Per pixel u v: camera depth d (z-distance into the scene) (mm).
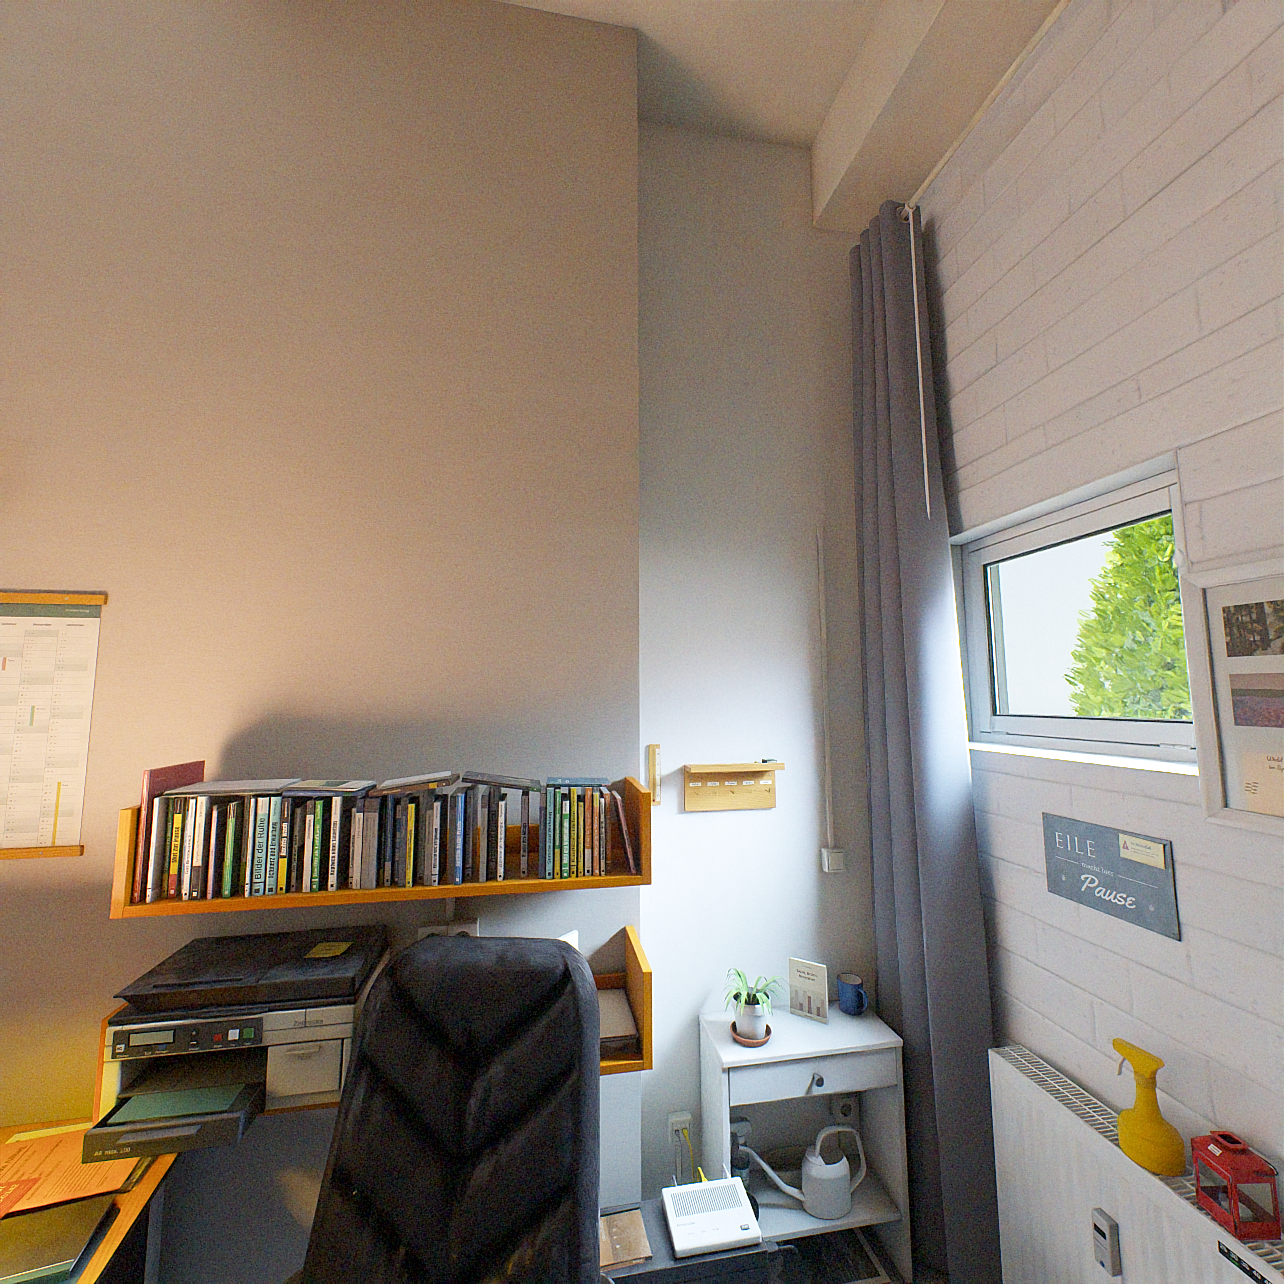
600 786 1358
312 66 1660
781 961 1926
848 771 2037
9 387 1440
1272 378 1071
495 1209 990
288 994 1151
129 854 1157
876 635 1964
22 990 1320
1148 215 1297
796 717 2023
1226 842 1133
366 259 1630
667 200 2141
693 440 2062
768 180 2227
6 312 1456
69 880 1357
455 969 1145
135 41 1580
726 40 1893
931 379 1894
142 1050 1091
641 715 1928
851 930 1979
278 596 1500
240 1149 1362
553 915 1539
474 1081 1086
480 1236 985
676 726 1945
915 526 1823
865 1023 1799
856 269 2145
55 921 1344
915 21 1631
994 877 1704
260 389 1545
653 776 1905
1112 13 1385
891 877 1885
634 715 1632
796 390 2155
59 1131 1233
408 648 1544
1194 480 1197
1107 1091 1360
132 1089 1094
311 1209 1375
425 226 1670
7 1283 910
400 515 1575
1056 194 1532
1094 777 1403
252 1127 1371
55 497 1433
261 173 1603
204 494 1494
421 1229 992
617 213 1782
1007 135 1697
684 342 2094
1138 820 1299
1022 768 1612
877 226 2015
